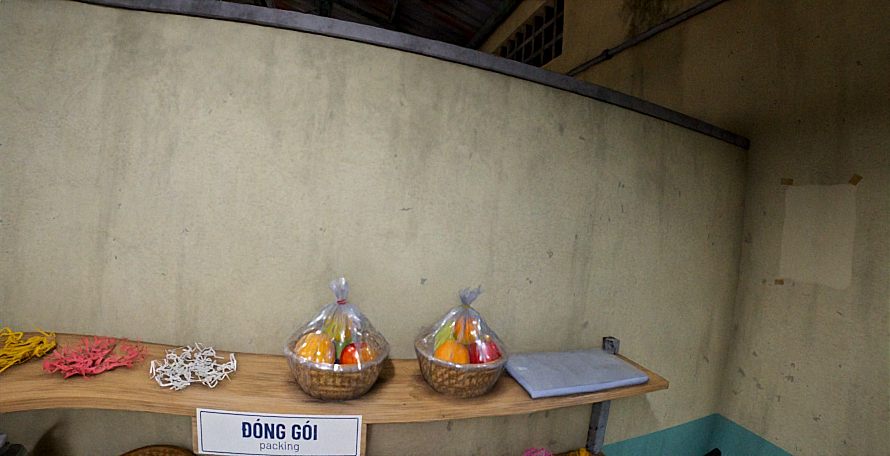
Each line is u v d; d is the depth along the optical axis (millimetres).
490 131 932
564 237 1004
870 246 856
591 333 1040
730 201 1242
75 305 639
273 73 772
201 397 548
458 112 905
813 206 1013
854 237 892
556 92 991
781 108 1140
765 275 1159
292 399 610
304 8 5472
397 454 867
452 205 904
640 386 803
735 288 1265
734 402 1196
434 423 896
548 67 2943
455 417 658
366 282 842
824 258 965
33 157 611
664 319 1136
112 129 663
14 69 599
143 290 689
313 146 803
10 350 544
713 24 1444
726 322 1252
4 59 595
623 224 1070
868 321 844
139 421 679
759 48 1227
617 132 1059
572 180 1010
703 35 1500
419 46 861
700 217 1184
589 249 1031
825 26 993
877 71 870
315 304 807
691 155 1165
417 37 859
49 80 618
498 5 3833
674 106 1668
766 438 1052
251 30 754
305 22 779
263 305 772
